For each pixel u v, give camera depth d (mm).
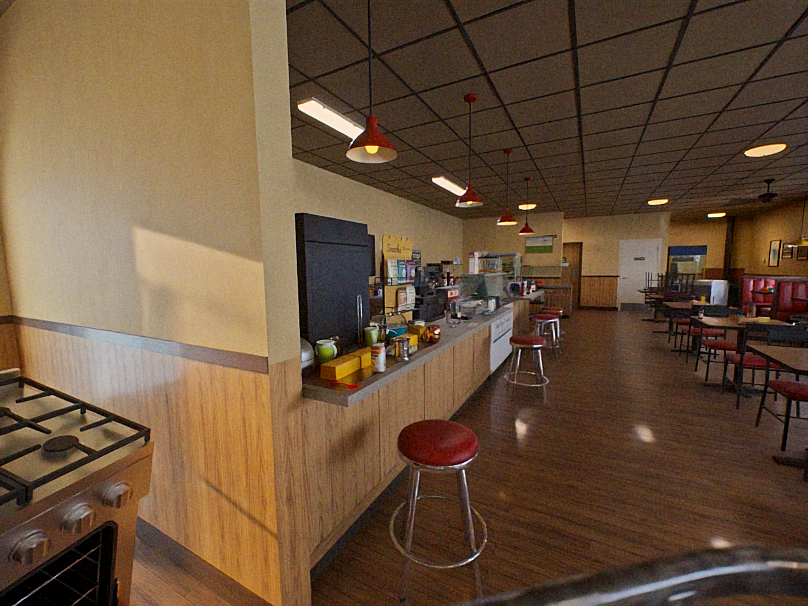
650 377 4235
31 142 1970
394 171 5310
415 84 2799
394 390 2067
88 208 1708
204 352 1338
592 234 10548
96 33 1508
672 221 11741
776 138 4105
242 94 1109
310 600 1411
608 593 201
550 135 3925
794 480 2192
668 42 2309
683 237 11641
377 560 1629
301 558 1355
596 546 1695
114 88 1481
